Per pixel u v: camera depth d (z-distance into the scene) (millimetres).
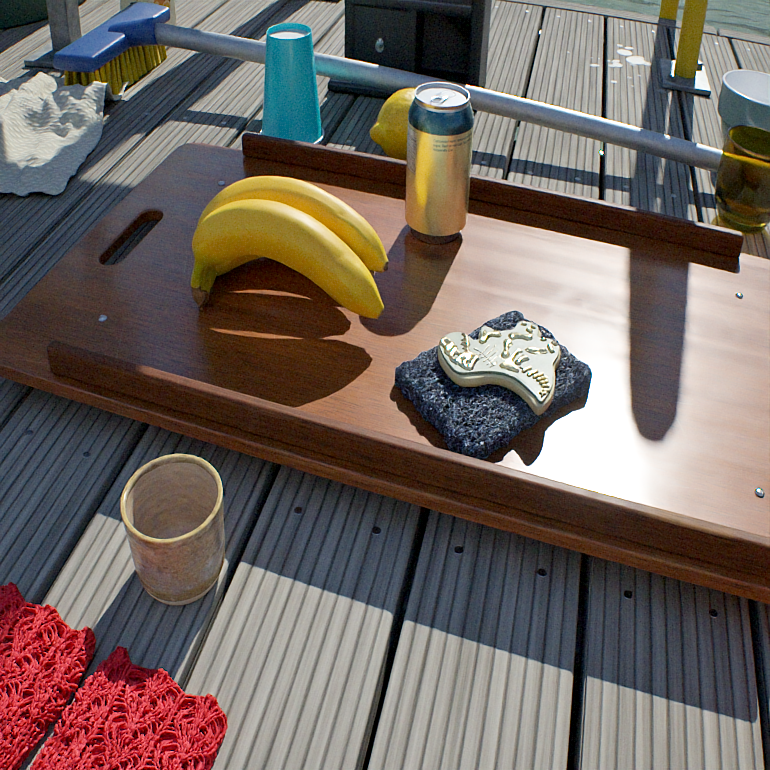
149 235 804
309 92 1020
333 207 673
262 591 544
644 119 1155
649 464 587
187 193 869
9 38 1381
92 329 689
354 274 651
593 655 514
